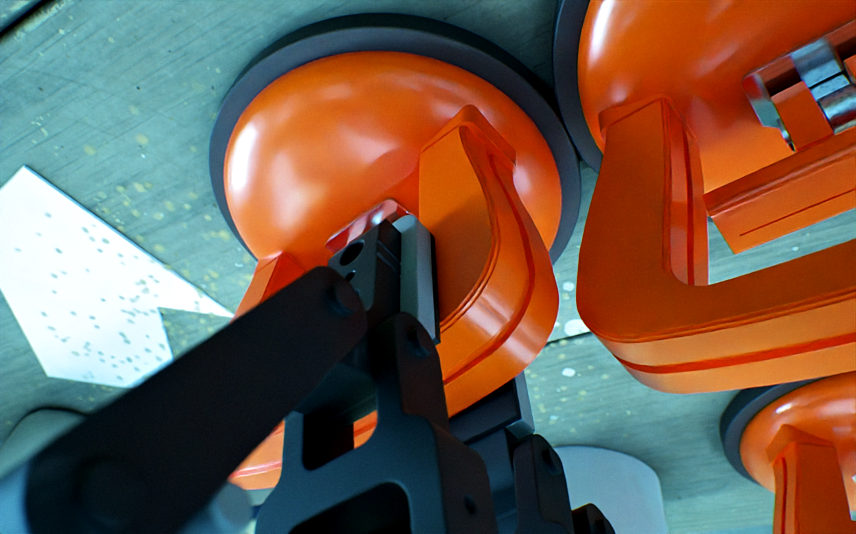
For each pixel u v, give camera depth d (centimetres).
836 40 14.1
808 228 21.4
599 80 16.4
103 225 24.6
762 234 14.5
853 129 13.0
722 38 14.6
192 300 27.3
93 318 28.9
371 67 17.1
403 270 12.9
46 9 18.8
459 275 12.7
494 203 13.6
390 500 9.0
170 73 19.7
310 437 10.4
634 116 15.9
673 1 14.4
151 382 5.9
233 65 19.3
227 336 7.0
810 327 10.5
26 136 22.0
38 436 33.7
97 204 24.0
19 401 35.3
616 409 30.1
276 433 14.7
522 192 18.8
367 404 10.7
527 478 11.8
